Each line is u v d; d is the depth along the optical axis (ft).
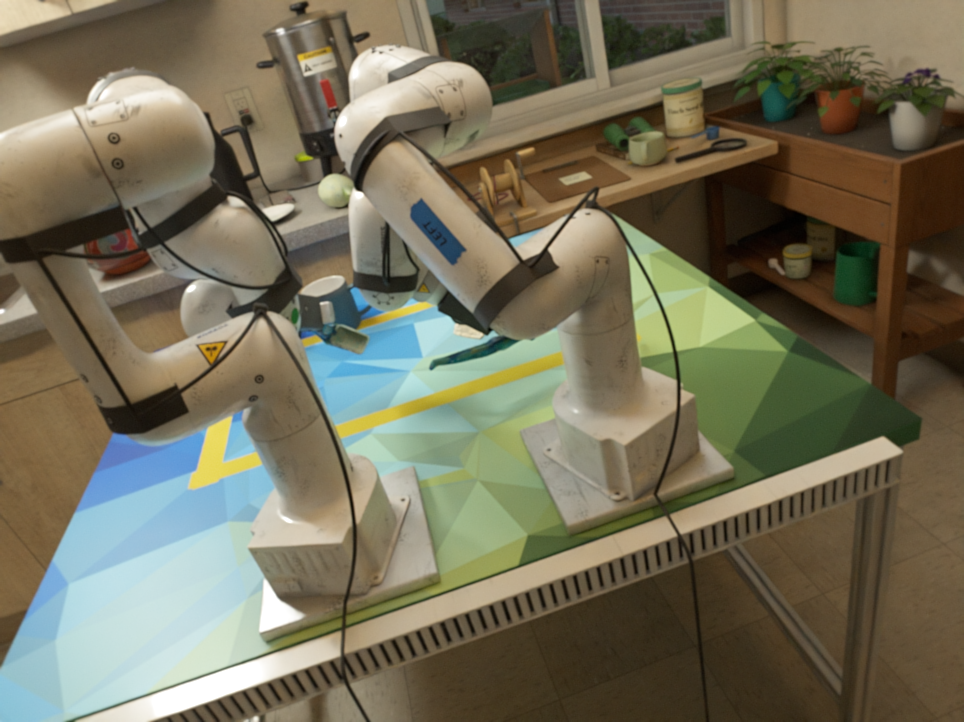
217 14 5.692
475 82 2.083
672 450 2.082
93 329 1.660
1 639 6.043
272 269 2.177
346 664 2.098
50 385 4.900
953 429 5.629
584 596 2.186
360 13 5.957
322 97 5.010
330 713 4.732
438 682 4.747
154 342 4.949
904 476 5.327
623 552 2.141
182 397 1.815
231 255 2.054
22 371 4.804
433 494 2.597
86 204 1.583
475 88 2.077
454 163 6.449
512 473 2.593
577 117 6.553
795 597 4.646
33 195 1.503
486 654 4.853
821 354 2.772
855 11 6.009
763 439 2.419
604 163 6.244
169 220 1.992
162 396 1.780
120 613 2.431
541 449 2.596
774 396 2.612
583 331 2.115
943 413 5.819
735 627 4.563
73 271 1.619
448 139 2.046
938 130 4.947
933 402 5.968
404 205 1.855
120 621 2.395
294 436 2.032
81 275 1.648
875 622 2.902
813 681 4.115
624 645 4.651
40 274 1.559
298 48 4.834
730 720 4.037
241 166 6.292
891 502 2.535
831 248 6.768
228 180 5.552
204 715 2.051
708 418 2.595
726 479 2.281
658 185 5.572
